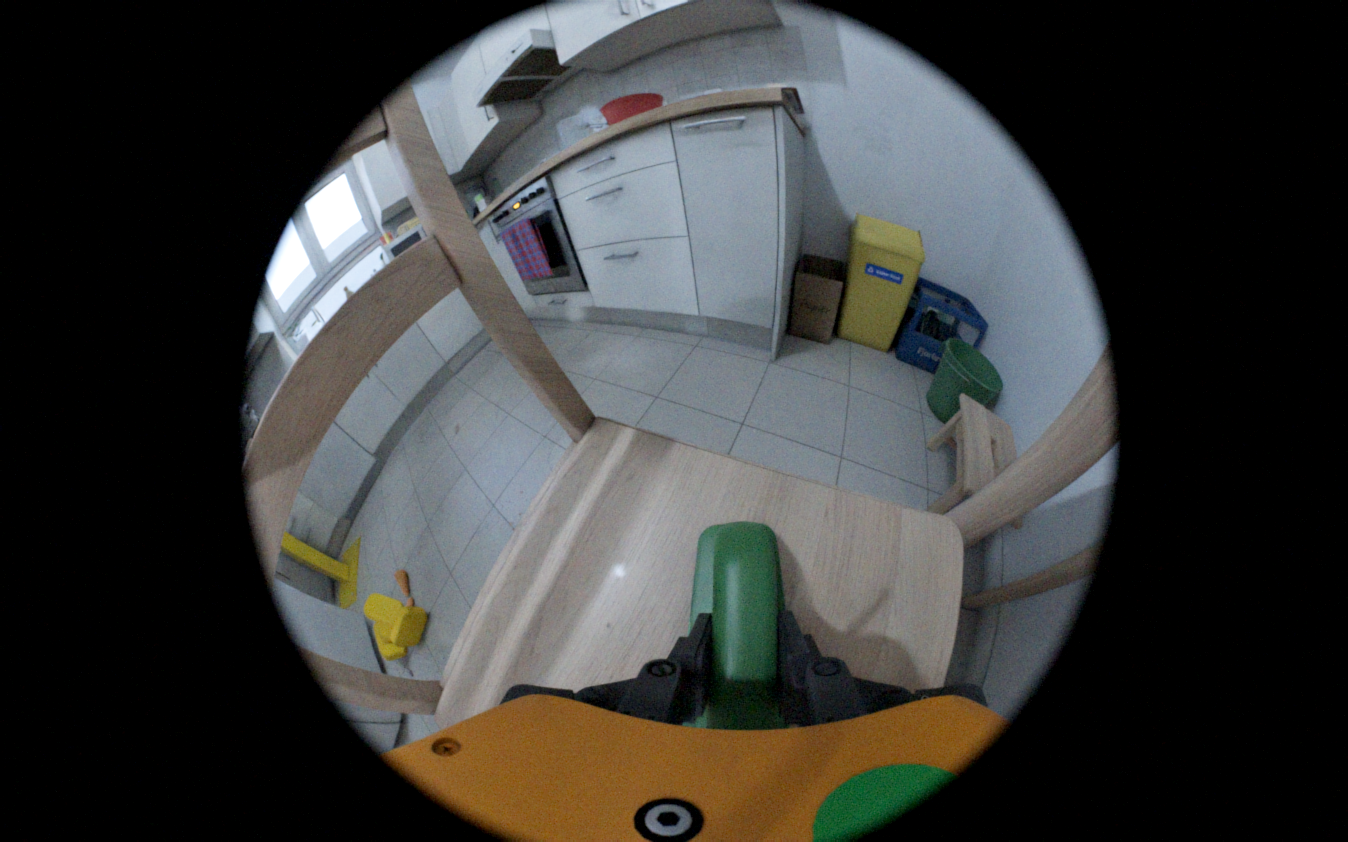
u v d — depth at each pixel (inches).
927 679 2.64
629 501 7.97
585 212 29.44
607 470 8.81
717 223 24.39
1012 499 3.82
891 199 21.31
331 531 21.77
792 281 34.84
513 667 4.75
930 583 4.39
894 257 22.97
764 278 27.50
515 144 33.74
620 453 9.16
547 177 24.84
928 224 20.07
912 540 5.37
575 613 5.93
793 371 35.33
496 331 6.39
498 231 38.54
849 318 34.95
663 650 5.13
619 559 6.85
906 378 31.14
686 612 5.72
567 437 34.40
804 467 26.20
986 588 10.93
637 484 8.30
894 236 21.45
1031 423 10.44
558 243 35.45
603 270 38.09
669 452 8.87
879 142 14.71
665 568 6.54
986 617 8.81
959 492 13.63
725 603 3.18
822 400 31.28
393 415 40.88
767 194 18.99
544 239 35.70
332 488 23.50
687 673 2.28
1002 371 16.36
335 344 2.07
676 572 6.43
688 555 6.68
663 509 7.64
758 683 2.33
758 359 37.96
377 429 36.78
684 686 2.02
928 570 4.64
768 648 2.65
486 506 29.21
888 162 16.60
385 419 38.73
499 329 6.27
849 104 11.81
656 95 14.93
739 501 7.41
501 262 47.16
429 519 28.87
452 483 32.81
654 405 35.31
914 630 3.78
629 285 38.55
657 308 40.01
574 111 25.43
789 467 26.55
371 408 34.20
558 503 8.26
